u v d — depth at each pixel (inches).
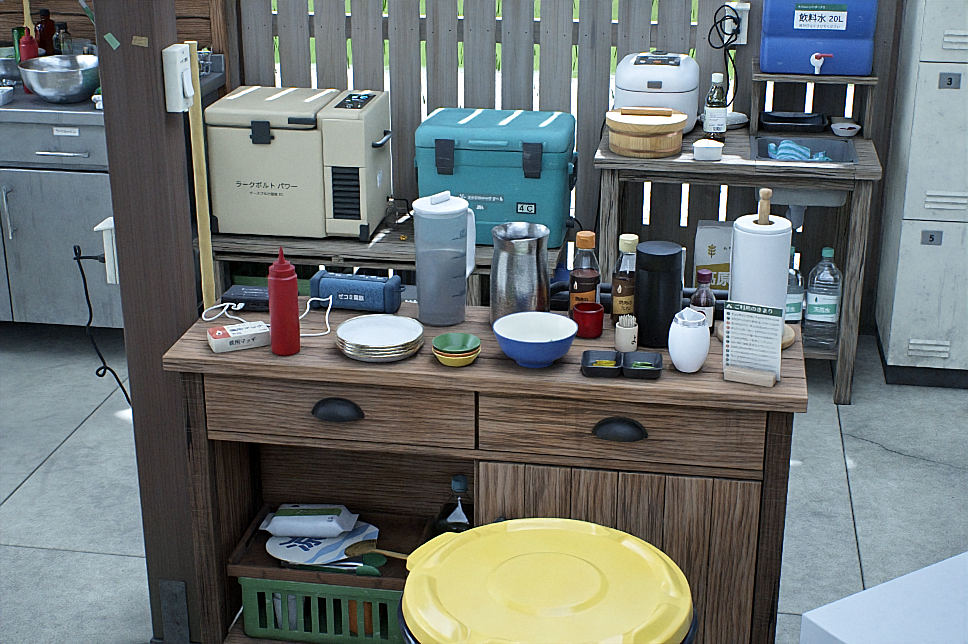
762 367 103.53
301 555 117.43
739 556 107.74
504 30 188.68
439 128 176.91
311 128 179.41
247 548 120.31
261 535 122.51
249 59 195.75
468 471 122.62
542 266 111.48
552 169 175.92
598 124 191.02
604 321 115.19
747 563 107.84
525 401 106.15
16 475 157.47
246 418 110.50
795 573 138.34
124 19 107.47
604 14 185.83
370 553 117.22
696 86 175.54
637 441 105.80
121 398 176.53
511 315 109.05
